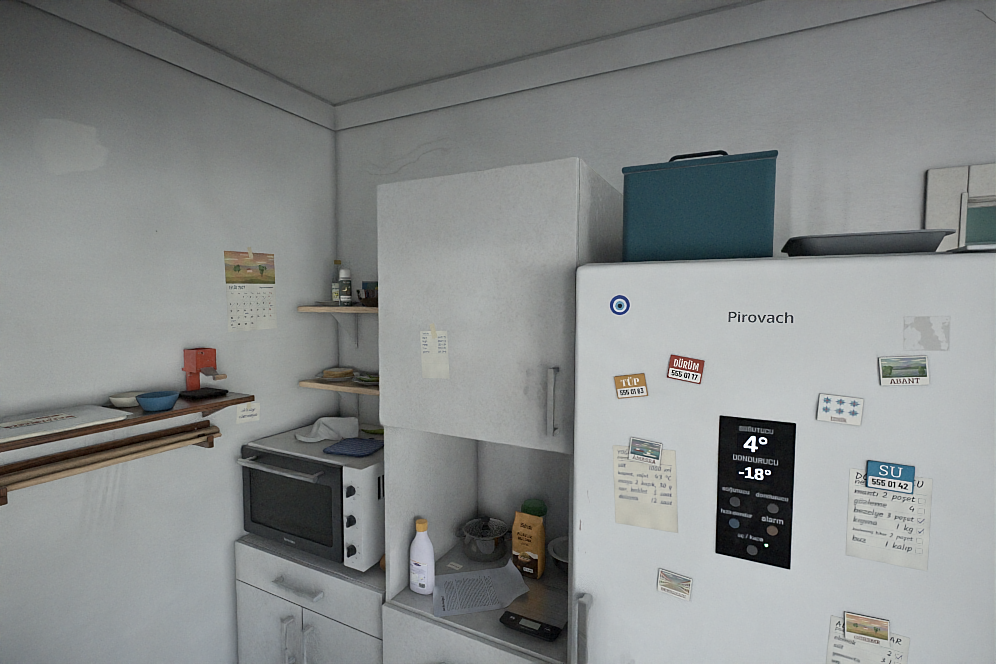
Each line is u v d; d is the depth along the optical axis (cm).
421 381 133.7
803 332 81.2
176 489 163.1
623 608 97.9
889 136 129.7
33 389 129.5
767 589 85.7
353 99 204.2
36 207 128.9
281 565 169.5
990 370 70.8
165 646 161.5
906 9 126.8
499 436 123.3
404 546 151.1
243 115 180.7
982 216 280.7
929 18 124.8
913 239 82.8
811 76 137.0
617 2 137.3
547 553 172.6
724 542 88.4
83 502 140.1
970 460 72.3
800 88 138.3
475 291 124.3
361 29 151.4
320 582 160.9
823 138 136.4
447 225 127.2
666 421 92.2
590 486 99.8
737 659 88.6
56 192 132.6
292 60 171.1
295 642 168.2
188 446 166.3
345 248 221.3
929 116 125.8
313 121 208.1
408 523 152.6
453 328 128.0
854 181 133.7
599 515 99.3
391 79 185.7
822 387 80.4
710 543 89.7
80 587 140.1
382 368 139.9
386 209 136.2
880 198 131.3
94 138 139.9
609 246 138.0
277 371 197.2
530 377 118.5
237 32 153.2
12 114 124.2
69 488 137.1
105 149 142.3
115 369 146.3
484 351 124.0
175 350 161.5
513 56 167.9
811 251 90.3
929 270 73.3
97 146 140.6
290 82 188.5
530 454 181.1
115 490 147.2
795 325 81.7
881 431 77.1
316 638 163.2
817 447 81.2
